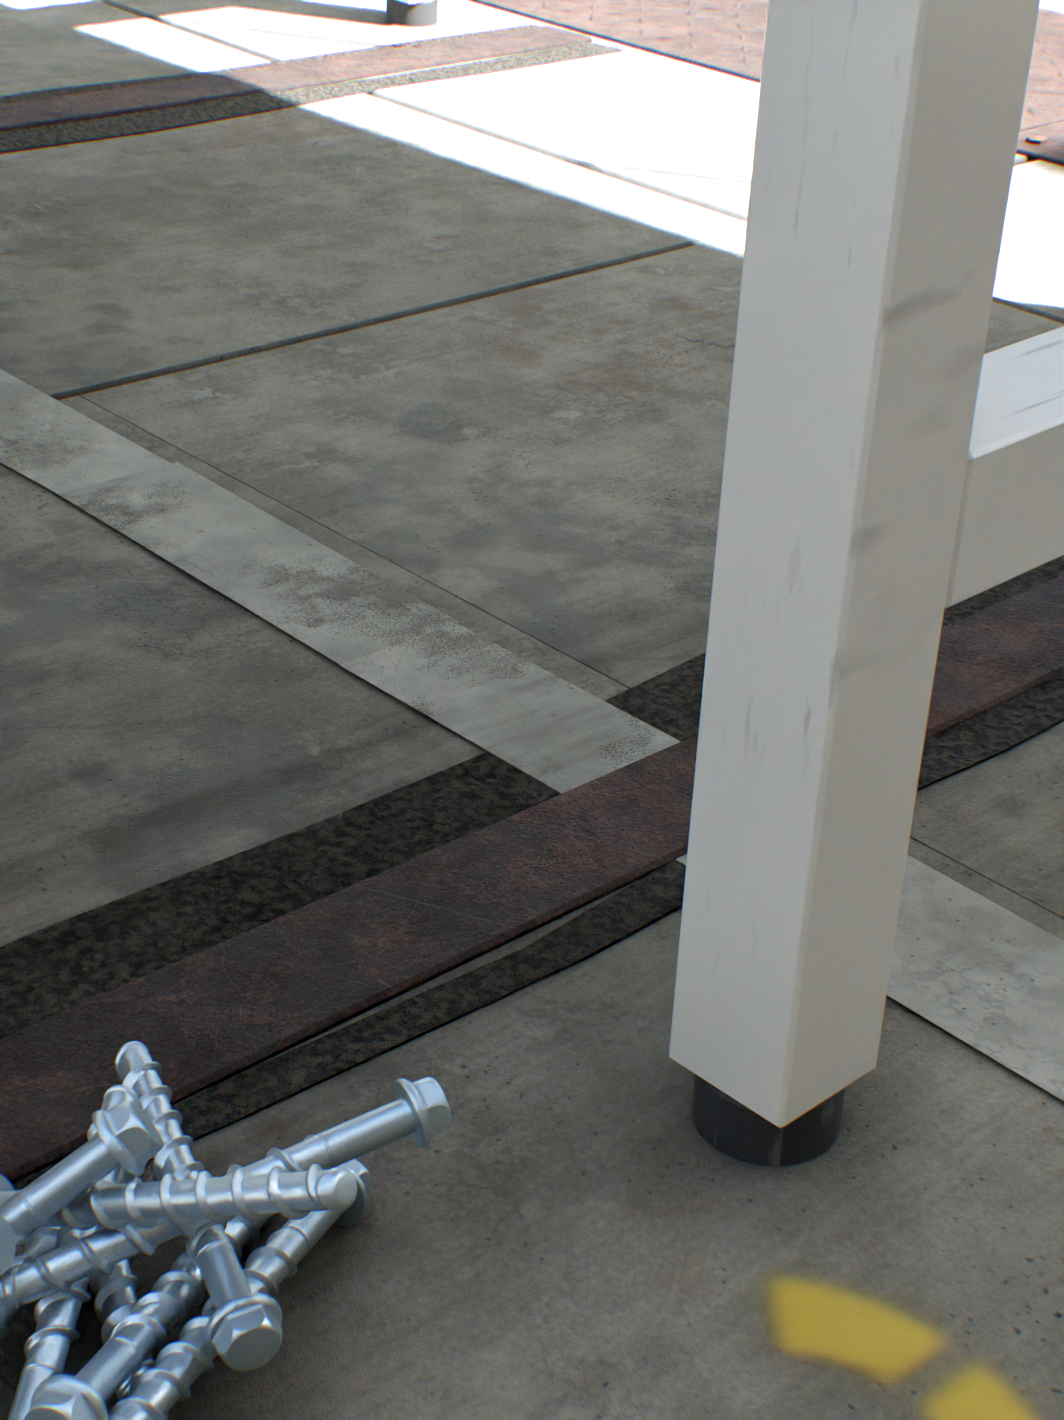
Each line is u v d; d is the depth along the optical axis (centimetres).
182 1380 56.0
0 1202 59.2
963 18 51.3
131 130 166.8
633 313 136.7
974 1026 74.1
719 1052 66.7
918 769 63.3
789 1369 60.5
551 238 149.2
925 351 55.4
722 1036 66.3
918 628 60.3
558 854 81.8
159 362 125.3
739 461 58.4
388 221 150.8
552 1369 60.1
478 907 78.5
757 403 57.3
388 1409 58.6
